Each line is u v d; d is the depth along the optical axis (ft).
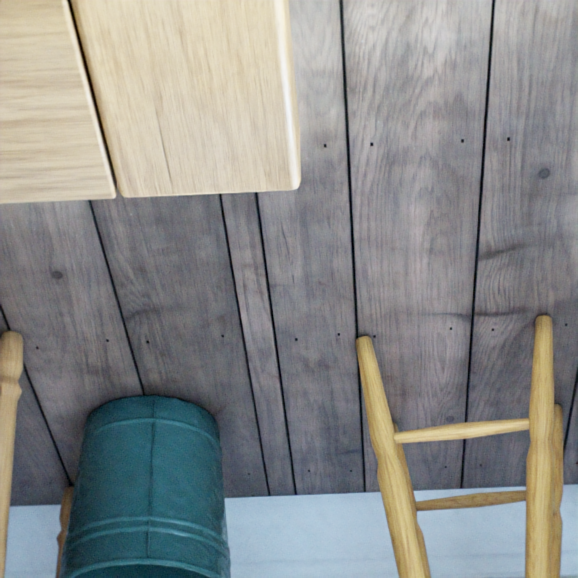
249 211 6.143
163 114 1.916
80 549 6.913
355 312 6.811
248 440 7.722
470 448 7.846
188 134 1.949
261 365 7.125
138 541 6.821
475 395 7.400
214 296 6.642
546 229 6.290
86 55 1.830
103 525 6.911
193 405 7.373
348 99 5.597
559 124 5.741
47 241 6.282
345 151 5.843
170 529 6.883
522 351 7.075
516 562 7.994
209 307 6.712
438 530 8.094
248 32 1.799
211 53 1.827
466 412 7.578
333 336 6.930
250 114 1.920
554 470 7.206
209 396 7.350
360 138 5.782
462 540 8.057
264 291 6.618
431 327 6.887
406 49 5.385
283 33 1.807
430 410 7.510
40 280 6.513
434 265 6.485
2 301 6.638
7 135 1.944
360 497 8.218
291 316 6.786
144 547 6.806
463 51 5.400
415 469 8.023
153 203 6.086
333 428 7.638
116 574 7.503
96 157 1.985
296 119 1.994
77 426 7.565
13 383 6.680
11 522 8.224
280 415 7.518
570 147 5.854
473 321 6.860
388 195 6.077
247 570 8.028
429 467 8.008
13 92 1.878
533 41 5.366
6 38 1.799
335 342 6.973
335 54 5.397
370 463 7.956
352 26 5.284
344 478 8.089
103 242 6.296
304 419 7.556
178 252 6.365
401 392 7.359
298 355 7.059
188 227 6.223
